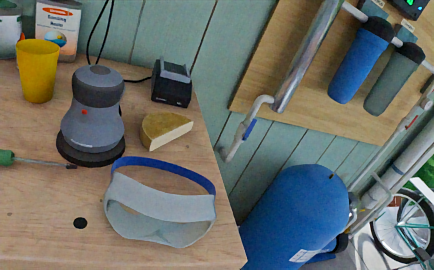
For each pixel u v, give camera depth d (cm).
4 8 45.5
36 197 28.9
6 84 43.8
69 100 48.2
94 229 29.2
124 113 52.2
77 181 33.9
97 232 29.1
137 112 54.4
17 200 27.4
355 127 114.9
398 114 117.9
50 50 43.7
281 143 111.8
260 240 103.9
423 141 128.8
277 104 84.0
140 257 28.8
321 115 104.1
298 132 110.0
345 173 142.4
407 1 74.1
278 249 98.1
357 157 135.2
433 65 102.1
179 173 43.4
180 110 62.2
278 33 77.1
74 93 32.9
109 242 28.7
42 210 28.0
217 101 90.4
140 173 40.4
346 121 110.5
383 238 192.7
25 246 23.7
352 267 142.0
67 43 56.8
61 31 54.3
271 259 101.8
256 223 107.7
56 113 43.5
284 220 93.5
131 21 66.7
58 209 29.1
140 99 59.3
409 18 81.2
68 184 32.8
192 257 31.5
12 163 30.3
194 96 71.7
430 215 141.7
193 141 53.6
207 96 88.1
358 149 130.5
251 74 84.4
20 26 50.9
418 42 91.5
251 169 118.0
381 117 115.6
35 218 26.7
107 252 27.5
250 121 87.4
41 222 26.7
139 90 62.7
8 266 22.9
